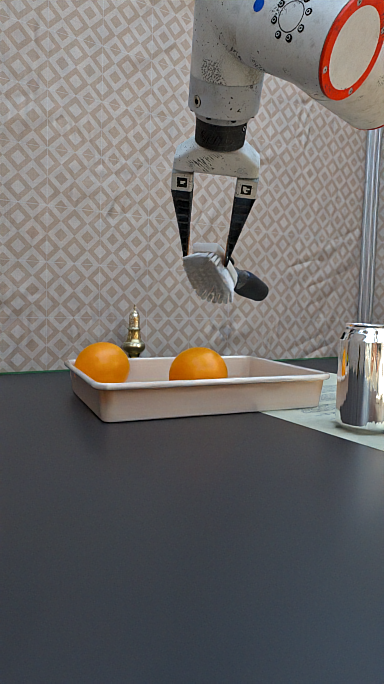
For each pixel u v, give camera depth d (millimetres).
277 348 1271
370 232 1370
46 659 200
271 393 667
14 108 907
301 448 503
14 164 915
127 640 212
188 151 564
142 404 597
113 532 311
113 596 243
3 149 903
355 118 510
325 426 596
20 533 306
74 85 959
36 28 916
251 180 589
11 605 234
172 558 281
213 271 681
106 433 540
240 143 555
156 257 1077
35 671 193
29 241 939
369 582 262
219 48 472
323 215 1316
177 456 466
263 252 1224
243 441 523
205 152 561
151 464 442
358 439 541
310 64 399
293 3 397
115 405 583
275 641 214
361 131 1364
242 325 1208
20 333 943
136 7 1010
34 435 525
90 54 970
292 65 415
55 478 401
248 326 1218
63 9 938
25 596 242
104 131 996
